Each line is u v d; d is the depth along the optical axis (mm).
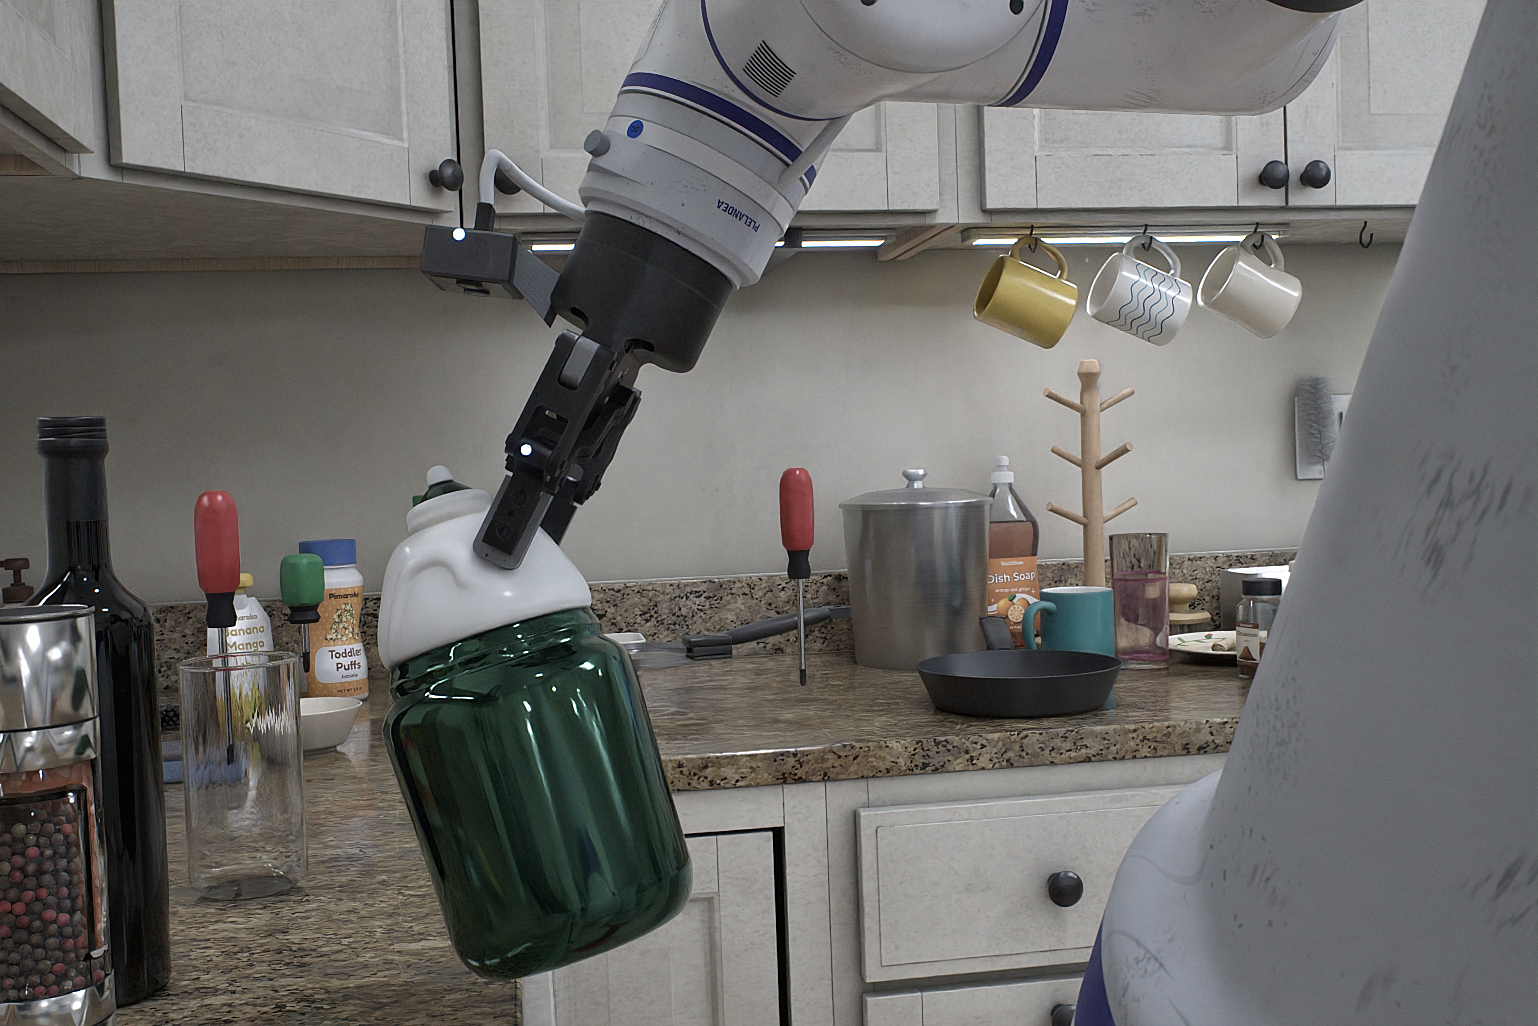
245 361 1866
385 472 1898
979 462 2025
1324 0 560
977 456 2024
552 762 650
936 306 2007
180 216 1544
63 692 581
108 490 1845
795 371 1979
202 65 1336
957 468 2020
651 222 680
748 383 1970
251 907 901
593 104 1600
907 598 1786
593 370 648
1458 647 229
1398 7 1746
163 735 1525
